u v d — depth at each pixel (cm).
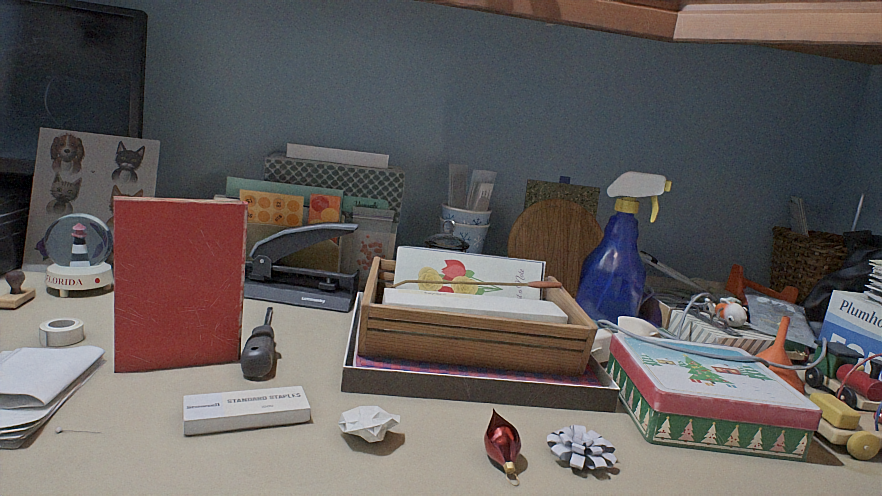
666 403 55.7
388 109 103.8
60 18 82.3
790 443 56.8
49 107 83.6
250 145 102.0
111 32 83.7
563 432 53.9
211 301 59.9
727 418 56.0
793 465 56.4
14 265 81.2
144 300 56.6
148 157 86.2
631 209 88.4
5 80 82.1
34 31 81.9
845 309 82.3
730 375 62.2
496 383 60.4
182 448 46.5
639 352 65.5
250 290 83.1
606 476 50.4
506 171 109.6
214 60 97.9
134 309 56.3
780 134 115.4
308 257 90.4
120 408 51.0
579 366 63.9
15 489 39.6
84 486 40.8
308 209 91.0
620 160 112.1
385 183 94.7
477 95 105.3
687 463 54.2
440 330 61.4
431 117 105.2
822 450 60.2
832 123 116.3
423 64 102.7
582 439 52.7
